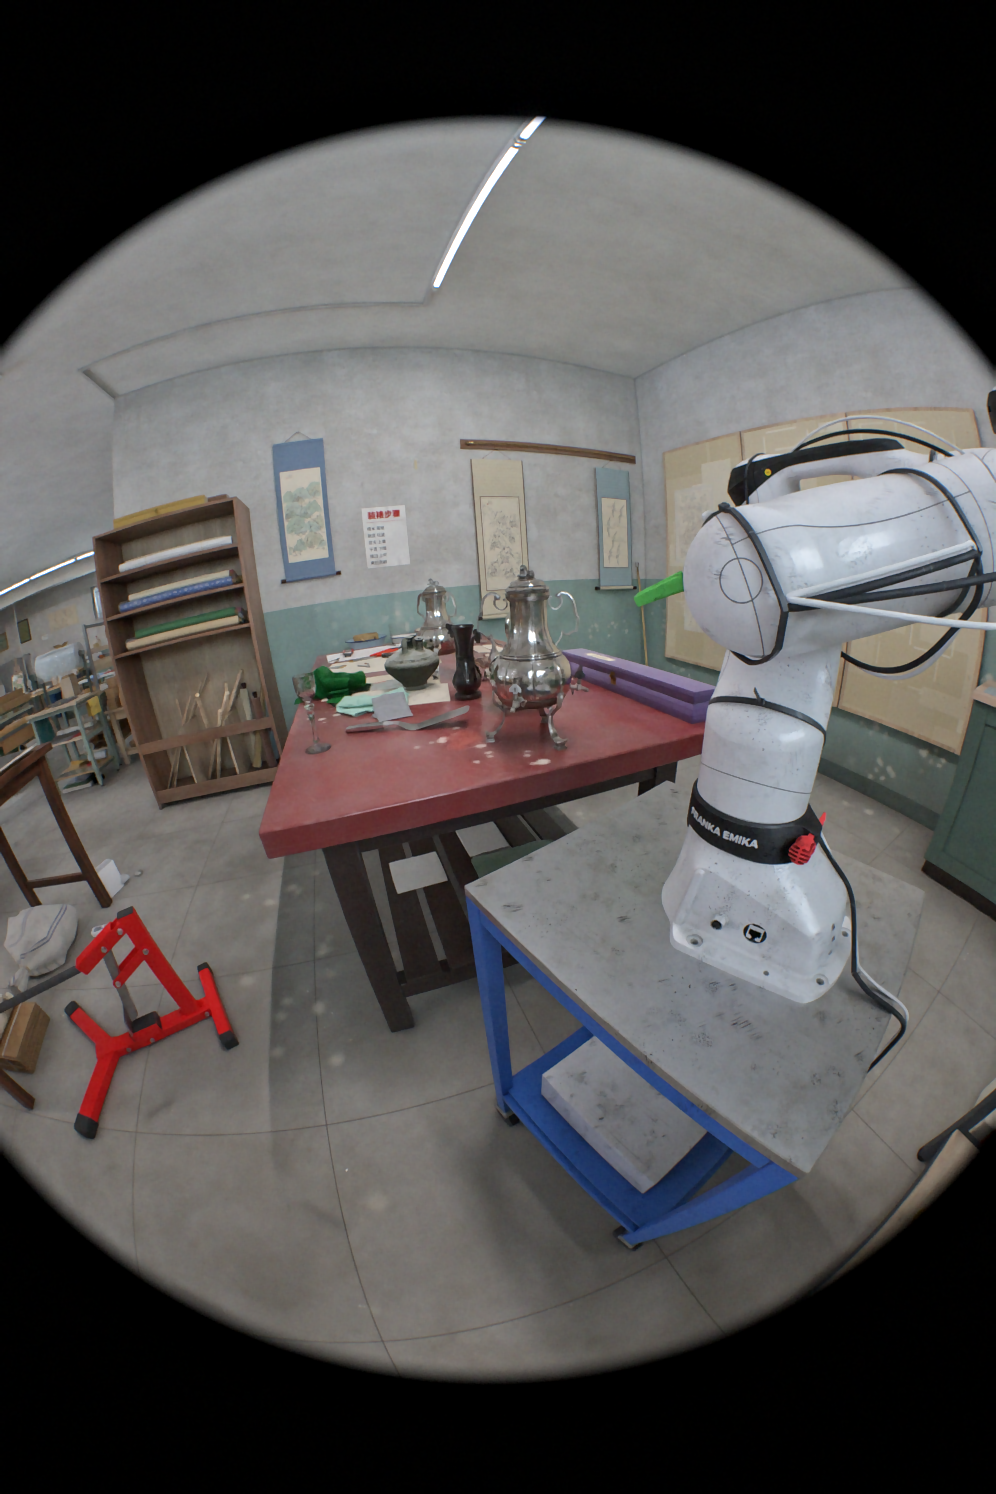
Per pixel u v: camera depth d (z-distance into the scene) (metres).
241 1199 0.514
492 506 2.722
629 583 3.298
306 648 2.711
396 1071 0.915
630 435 2.875
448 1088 0.870
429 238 1.030
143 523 1.750
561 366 2.489
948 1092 0.430
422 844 1.537
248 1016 1.043
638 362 2.376
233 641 2.492
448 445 2.514
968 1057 0.476
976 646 1.076
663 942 0.375
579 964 0.364
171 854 1.862
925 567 0.139
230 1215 0.463
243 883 1.663
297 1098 0.814
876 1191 0.318
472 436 2.538
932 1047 0.589
